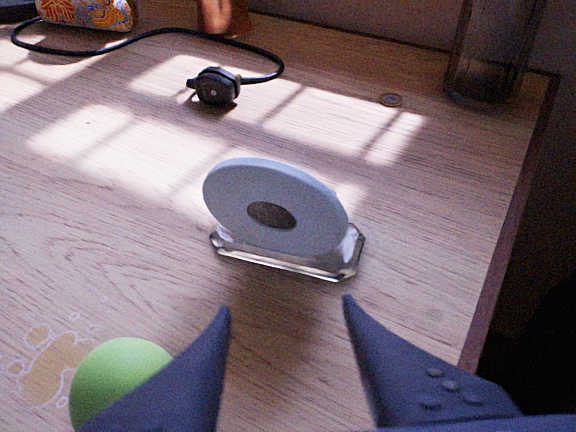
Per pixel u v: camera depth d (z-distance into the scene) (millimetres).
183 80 571
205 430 121
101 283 364
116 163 464
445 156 461
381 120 505
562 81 580
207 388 132
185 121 511
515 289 826
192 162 463
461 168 448
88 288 361
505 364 572
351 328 166
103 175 452
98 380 243
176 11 712
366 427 285
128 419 116
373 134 488
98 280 366
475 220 401
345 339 326
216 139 487
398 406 113
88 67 598
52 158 472
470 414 107
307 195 291
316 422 288
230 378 309
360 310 170
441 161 456
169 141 487
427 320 335
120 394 240
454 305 344
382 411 118
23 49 638
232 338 329
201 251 384
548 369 498
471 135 484
